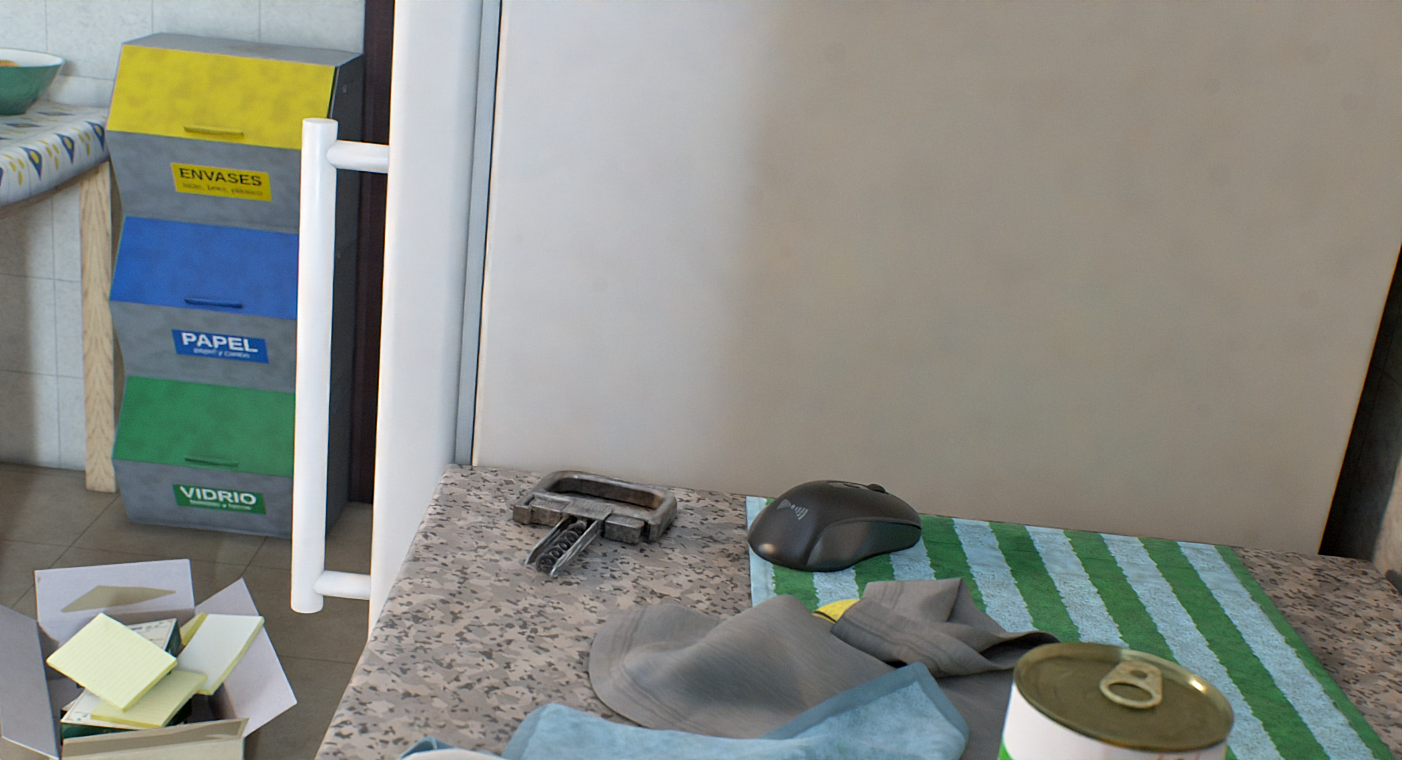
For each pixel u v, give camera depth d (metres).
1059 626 0.851
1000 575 0.908
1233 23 0.915
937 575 0.899
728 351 0.996
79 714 2.172
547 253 0.980
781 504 0.900
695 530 0.938
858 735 0.705
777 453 1.018
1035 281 0.972
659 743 0.677
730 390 1.005
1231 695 0.793
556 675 0.754
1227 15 0.914
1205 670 0.817
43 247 3.118
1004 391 0.997
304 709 2.464
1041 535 0.973
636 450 1.022
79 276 3.136
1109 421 1.001
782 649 0.726
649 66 0.938
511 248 0.979
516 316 0.994
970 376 0.995
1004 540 0.959
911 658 0.738
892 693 0.721
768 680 0.724
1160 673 0.577
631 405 1.011
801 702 0.723
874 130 0.945
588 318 0.993
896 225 0.964
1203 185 0.948
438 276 0.988
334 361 2.971
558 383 1.008
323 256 1.024
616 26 0.931
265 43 2.935
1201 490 1.014
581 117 0.950
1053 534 0.976
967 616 0.810
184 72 2.732
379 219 3.054
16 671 2.228
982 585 0.892
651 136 0.952
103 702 2.186
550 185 0.965
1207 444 1.004
